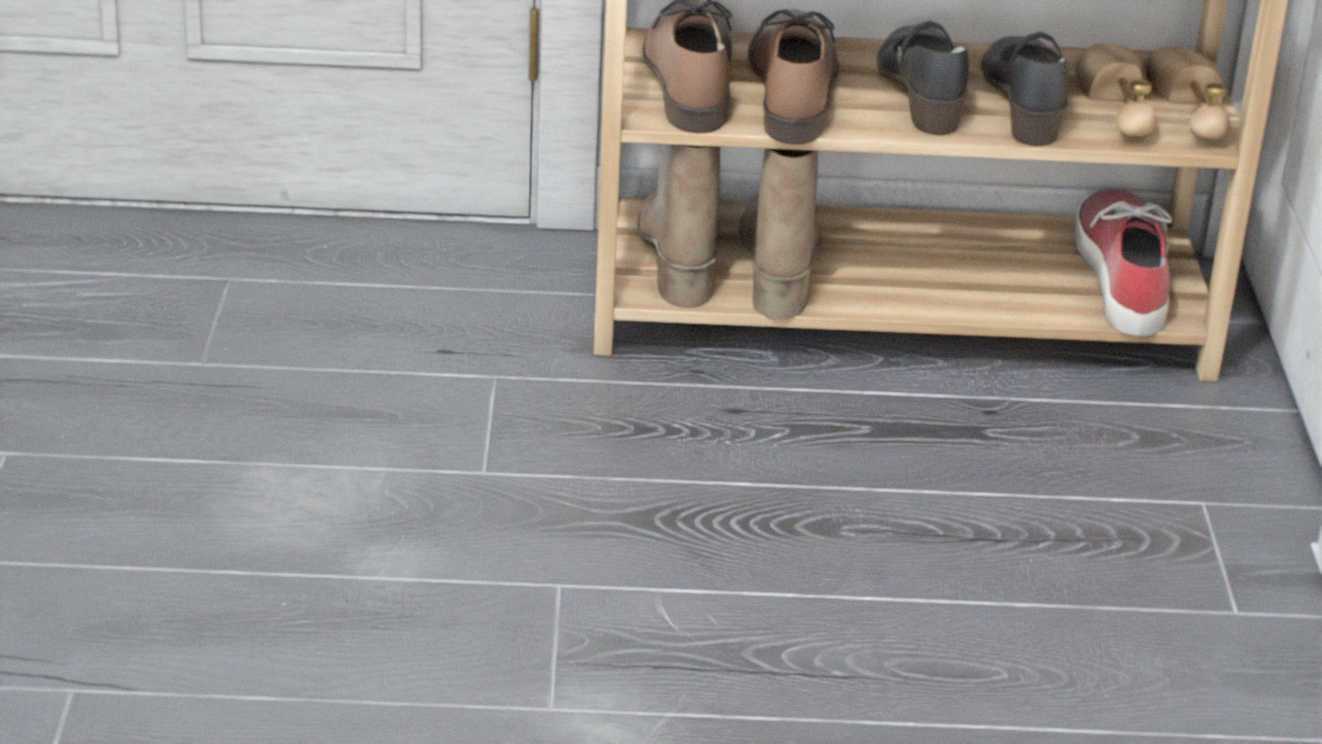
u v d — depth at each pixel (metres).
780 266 2.838
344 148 3.119
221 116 3.098
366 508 2.631
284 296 2.988
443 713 2.359
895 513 2.667
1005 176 3.130
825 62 2.764
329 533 2.591
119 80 3.074
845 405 2.842
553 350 2.913
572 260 3.092
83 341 2.883
